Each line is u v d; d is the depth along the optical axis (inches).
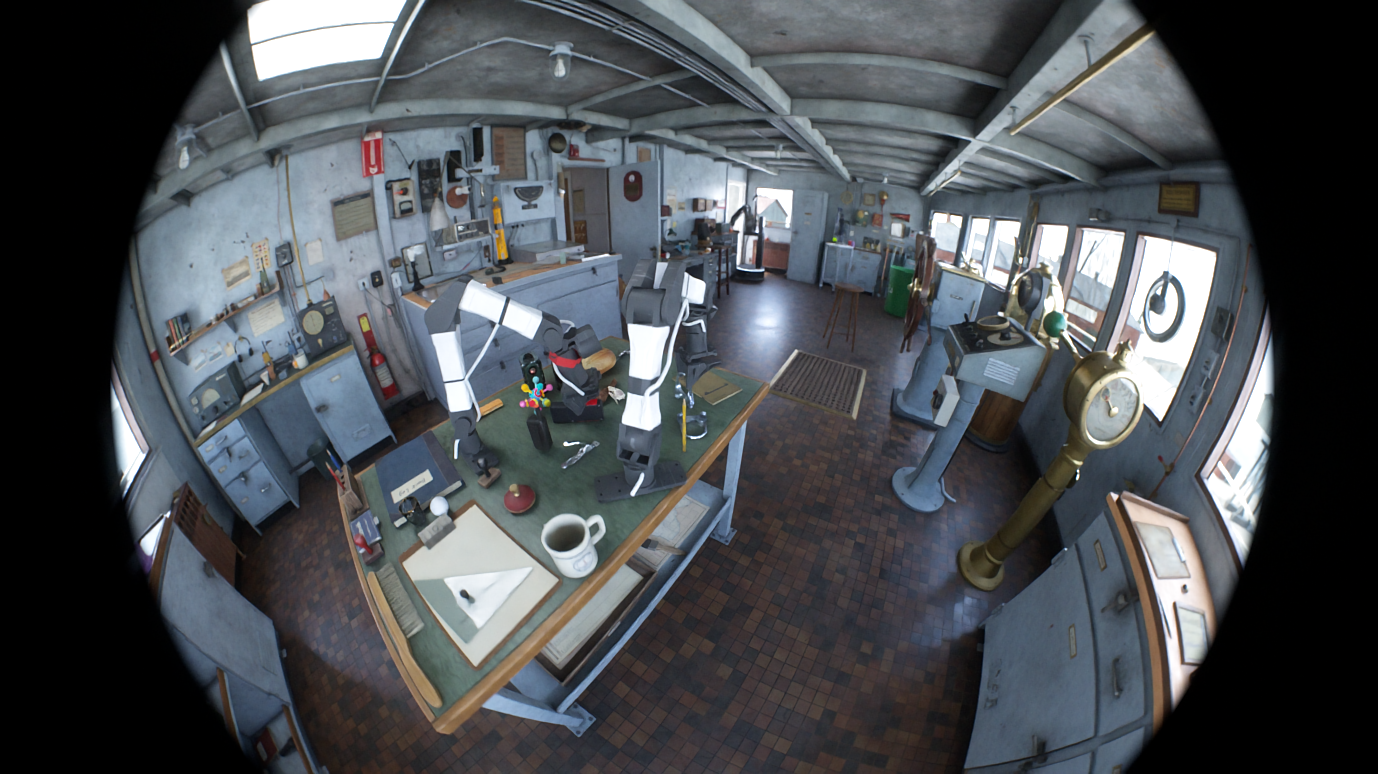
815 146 112.12
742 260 291.50
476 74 42.19
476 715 24.81
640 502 25.19
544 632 15.31
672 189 177.36
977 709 20.23
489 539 20.41
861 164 155.04
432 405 91.73
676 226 193.14
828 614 43.20
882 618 40.87
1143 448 21.32
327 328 52.09
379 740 13.74
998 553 39.64
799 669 35.64
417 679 9.81
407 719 19.49
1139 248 22.73
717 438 32.46
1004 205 102.01
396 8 12.05
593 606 35.00
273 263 36.22
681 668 36.71
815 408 95.99
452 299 20.66
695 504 51.41
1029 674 15.99
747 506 64.65
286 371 41.36
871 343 143.60
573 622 32.71
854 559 51.99
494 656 13.16
